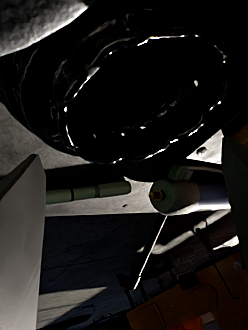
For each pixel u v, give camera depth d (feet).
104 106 0.858
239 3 0.749
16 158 0.943
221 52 0.646
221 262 13.949
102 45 0.546
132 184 1.440
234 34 0.720
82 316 32.514
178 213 1.400
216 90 0.793
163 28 0.536
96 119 0.893
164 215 1.475
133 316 17.702
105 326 42.737
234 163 0.298
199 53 0.787
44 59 0.584
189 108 0.899
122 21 0.540
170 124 0.938
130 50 0.721
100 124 0.915
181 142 1.261
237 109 1.136
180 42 0.758
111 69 0.749
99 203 1.486
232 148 0.303
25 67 0.589
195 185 1.436
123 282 18.874
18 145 0.894
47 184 1.147
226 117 1.167
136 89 0.847
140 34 0.530
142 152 0.920
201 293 14.492
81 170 1.152
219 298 13.837
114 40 0.539
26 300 0.294
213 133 1.203
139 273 1.597
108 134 0.947
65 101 0.601
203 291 14.424
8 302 0.262
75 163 1.094
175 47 0.767
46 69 0.606
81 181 1.226
